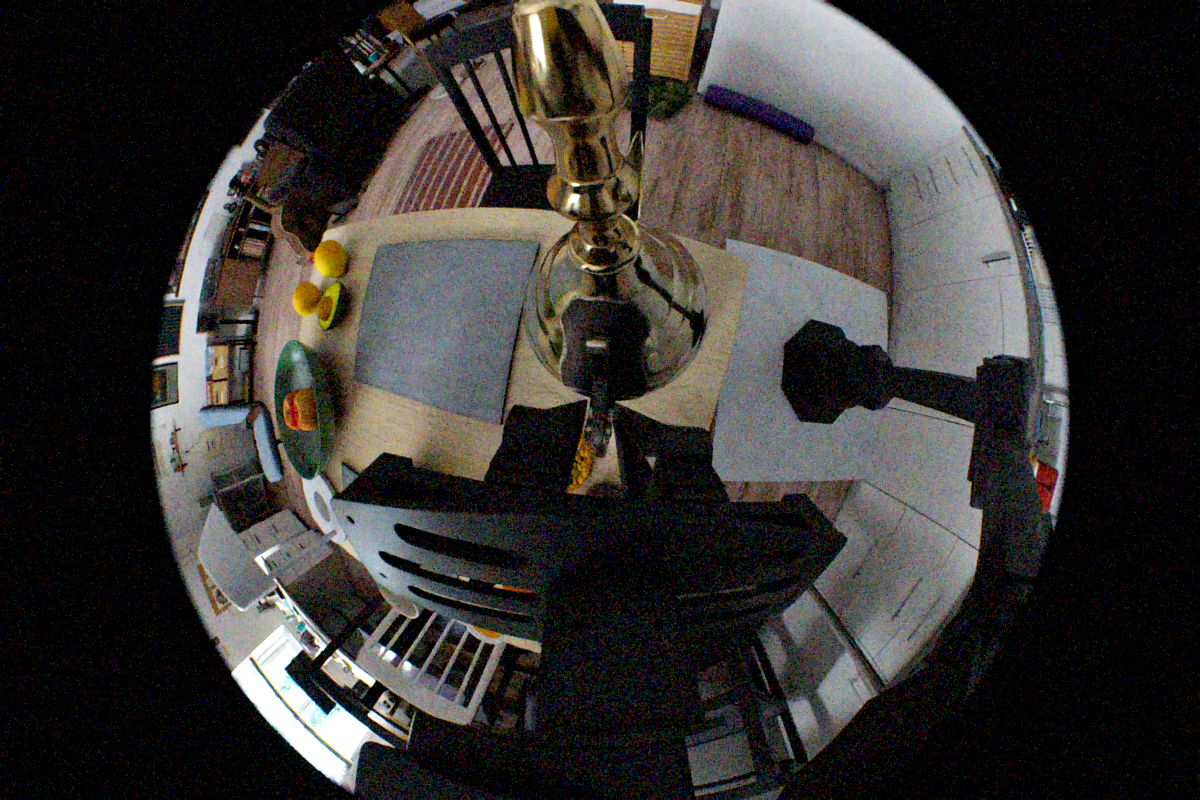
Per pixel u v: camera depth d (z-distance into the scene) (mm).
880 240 801
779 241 882
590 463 293
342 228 268
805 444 463
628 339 93
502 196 512
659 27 348
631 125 333
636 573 51
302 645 594
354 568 1389
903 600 430
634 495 115
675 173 864
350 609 1306
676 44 450
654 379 122
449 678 575
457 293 274
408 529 62
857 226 810
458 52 119
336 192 713
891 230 763
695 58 656
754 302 429
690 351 121
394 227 267
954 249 338
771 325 433
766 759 211
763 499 1061
